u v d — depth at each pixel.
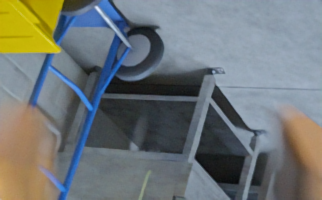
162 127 3.534
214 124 3.376
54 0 2.572
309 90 3.191
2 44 2.624
